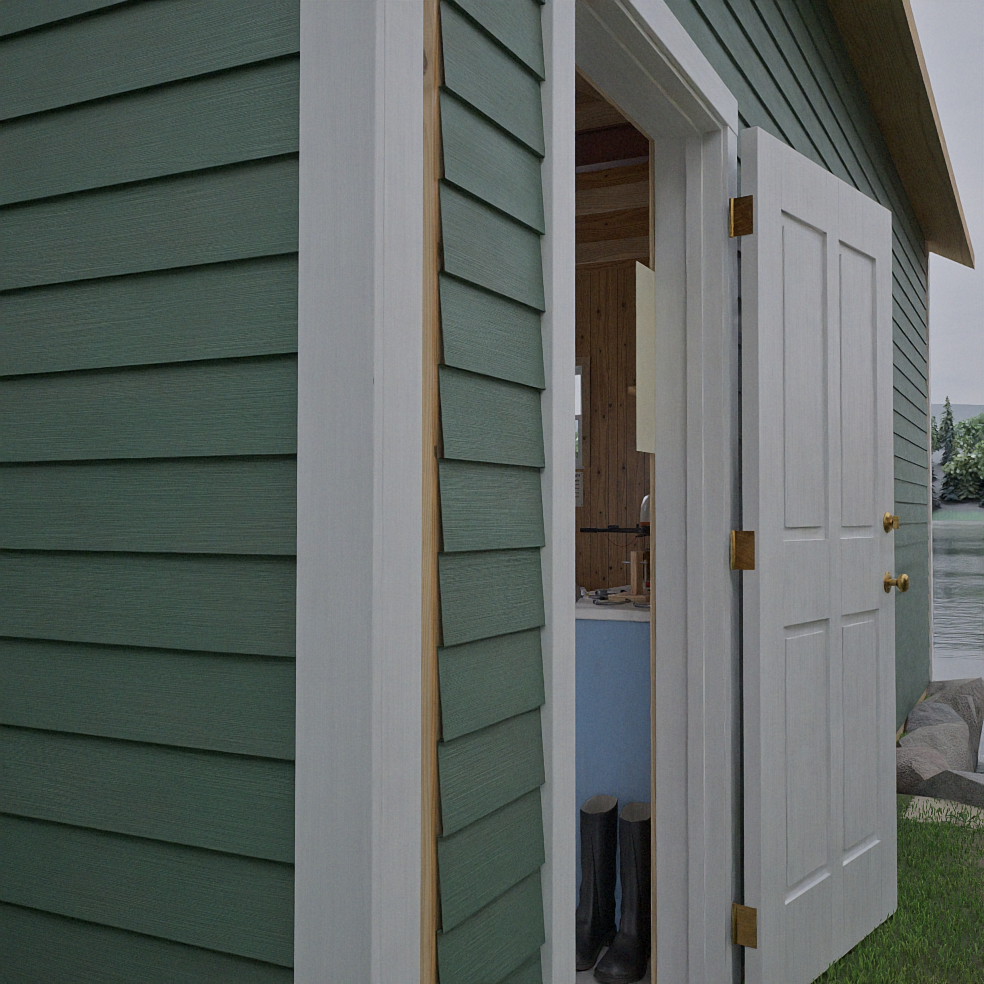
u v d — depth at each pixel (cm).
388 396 120.5
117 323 136.6
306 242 122.5
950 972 271.6
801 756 261.5
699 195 252.4
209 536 128.8
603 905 286.8
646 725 295.6
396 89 122.7
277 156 126.2
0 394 146.2
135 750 134.0
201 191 131.4
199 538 129.4
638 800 296.0
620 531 729.7
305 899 120.3
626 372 800.2
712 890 248.1
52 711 139.6
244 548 126.3
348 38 120.6
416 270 126.2
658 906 253.6
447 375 135.6
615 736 299.4
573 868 164.7
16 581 143.7
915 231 650.9
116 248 136.8
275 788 124.1
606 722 300.7
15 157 145.7
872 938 291.1
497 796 145.2
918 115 461.6
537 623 157.1
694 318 252.2
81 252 139.5
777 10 312.3
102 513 136.9
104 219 138.3
